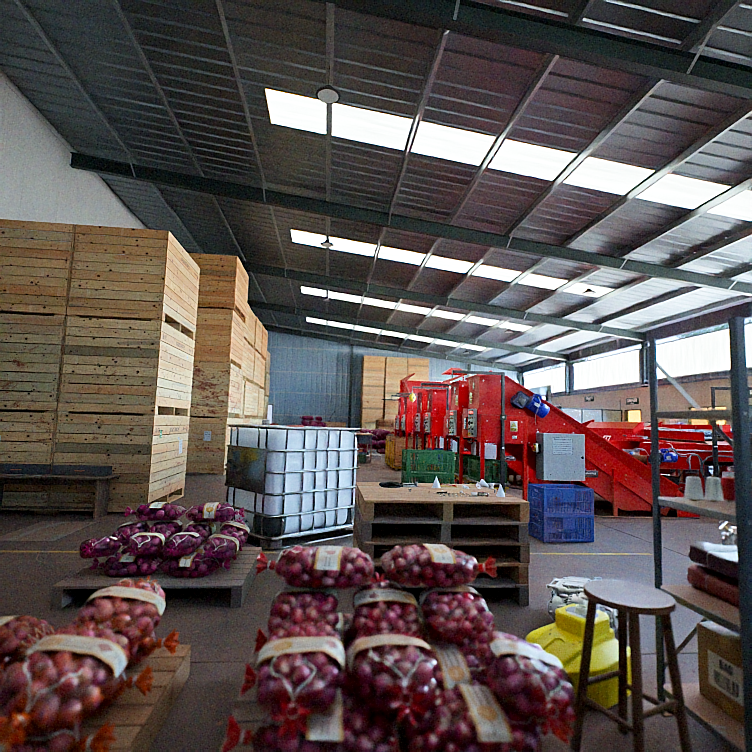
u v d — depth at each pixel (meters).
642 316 16.572
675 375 16.473
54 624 2.841
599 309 16.515
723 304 13.984
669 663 1.804
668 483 7.039
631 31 5.814
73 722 1.529
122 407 6.170
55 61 7.928
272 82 7.649
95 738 1.486
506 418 6.606
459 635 2.044
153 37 7.071
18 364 6.086
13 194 8.822
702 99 6.686
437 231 11.434
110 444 6.112
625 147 7.934
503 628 2.987
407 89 7.371
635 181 8.832
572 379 23.358
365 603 2.139
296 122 8.593
